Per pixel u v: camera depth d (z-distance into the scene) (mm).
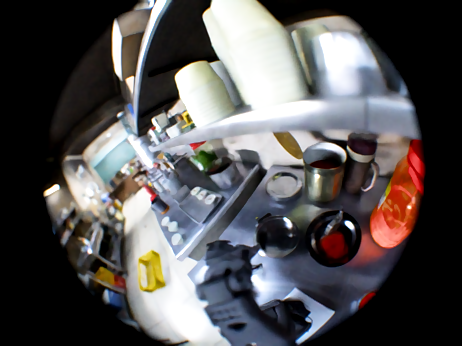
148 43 122
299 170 546
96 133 2739
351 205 281
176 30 134
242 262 113
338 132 332
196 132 235
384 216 123
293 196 422
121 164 4177
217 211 566
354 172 264
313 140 430
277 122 119
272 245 330
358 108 54
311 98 88
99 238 1079
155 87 401
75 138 1293
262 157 698
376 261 94
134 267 1175
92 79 783
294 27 170
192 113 206
